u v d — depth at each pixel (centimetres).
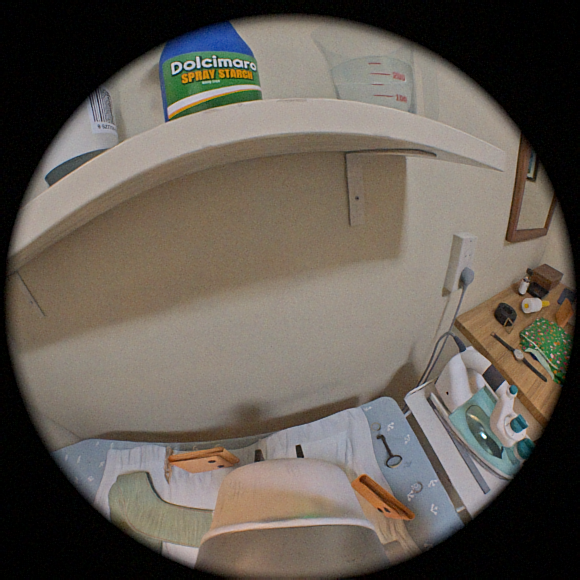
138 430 48.1
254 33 11.2
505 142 23.2
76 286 22.5
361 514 5.5
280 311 34.7
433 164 25.7
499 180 29.0
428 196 29.0
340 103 7.3
